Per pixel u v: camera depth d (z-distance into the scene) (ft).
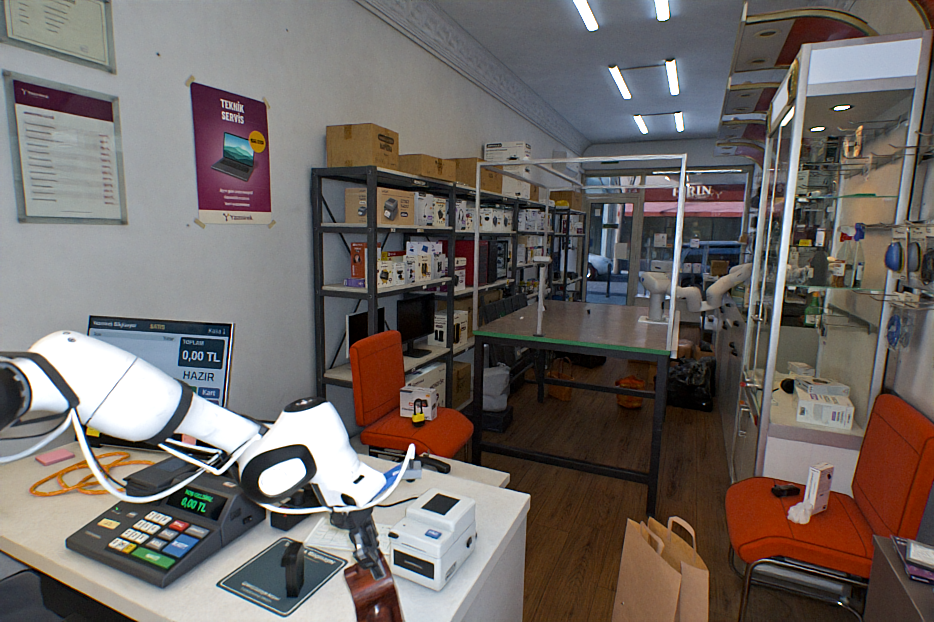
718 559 7.608
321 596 3.311
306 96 9.034
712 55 14.679
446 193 13.910
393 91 11.511
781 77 16.202
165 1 6.588
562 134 24.887
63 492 4.484
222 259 7.700
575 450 11.331
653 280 10.478
